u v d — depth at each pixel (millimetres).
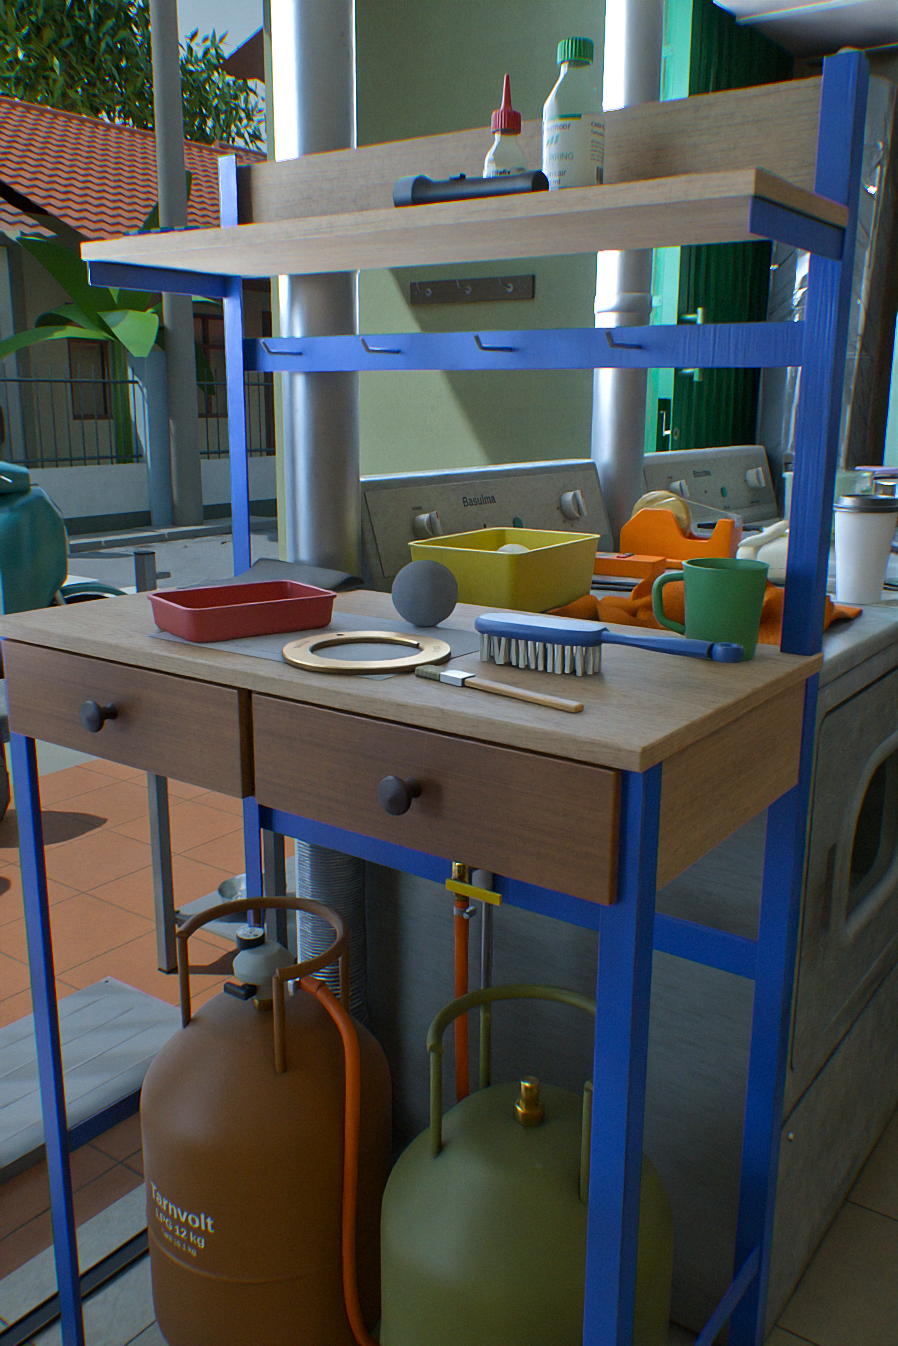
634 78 1948
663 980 1397
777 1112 1172
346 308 1411
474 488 1763
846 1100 1631
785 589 1051
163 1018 2191
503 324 3629
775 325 1030
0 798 3209
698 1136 1409
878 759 1483
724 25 2589
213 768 1035
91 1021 2179
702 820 895
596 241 1050
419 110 3664
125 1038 2121
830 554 2111
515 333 1188
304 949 1611
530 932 1504
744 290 2914
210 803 3424
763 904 1124
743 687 934
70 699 1144
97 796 3477
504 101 1078
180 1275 1294
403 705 885
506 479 1837
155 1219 1316
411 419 3910
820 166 965
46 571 4465
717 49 2570
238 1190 1238
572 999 1193
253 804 1538
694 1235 1441
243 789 1019
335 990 1609
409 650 1057
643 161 1073
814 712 1083
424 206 962
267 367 1400
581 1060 1494
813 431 1010
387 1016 1692
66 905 2735
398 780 871
